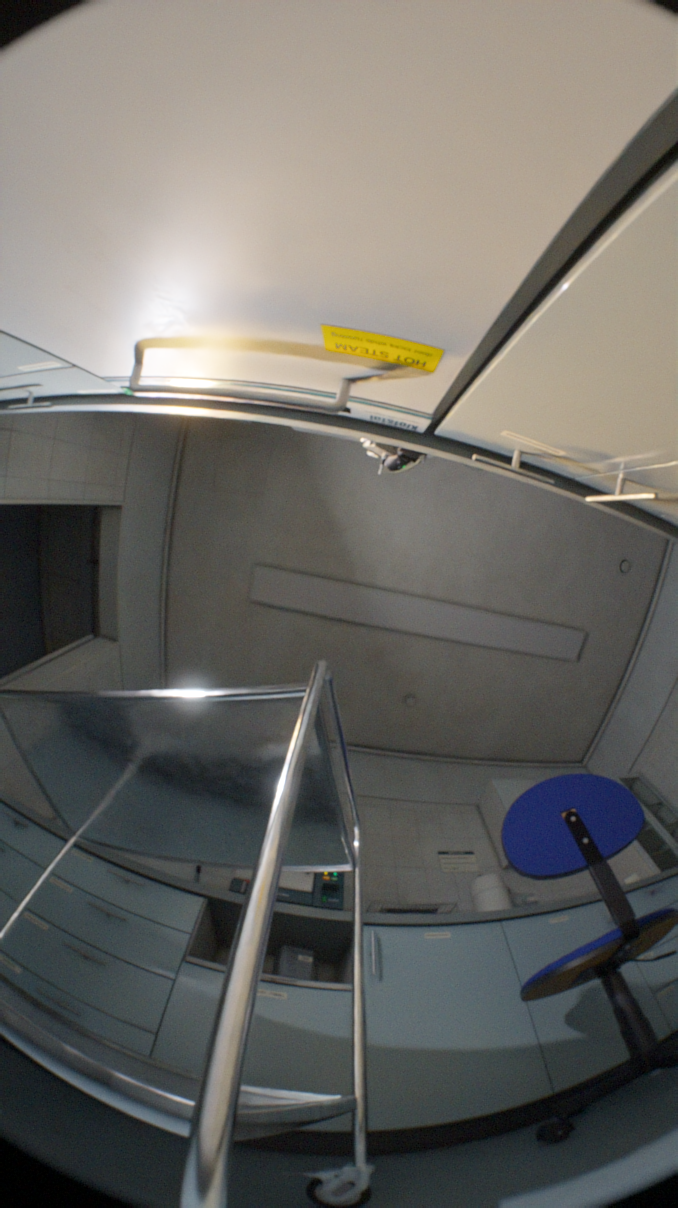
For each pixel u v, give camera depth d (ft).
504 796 6.637
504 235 0.355
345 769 2.272
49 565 7.673
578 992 1.811
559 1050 1.128
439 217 0.352
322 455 7.325
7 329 0.600
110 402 1.599
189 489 7.393
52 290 0.484
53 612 8.024
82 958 1.411
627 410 0.792
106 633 6.115
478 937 2.774
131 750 1.755
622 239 0.265
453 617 8.178
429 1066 1.199
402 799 7.405
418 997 2.004
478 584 8.137
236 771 1.786
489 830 6.540
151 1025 1.097
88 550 7.494
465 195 0.291
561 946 2.514
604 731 9.191
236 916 2.866
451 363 0.883
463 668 8.676
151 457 6.072
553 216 0.279
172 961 1.856
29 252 0.302
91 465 4.394
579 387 0.786
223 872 4.482
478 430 1.441
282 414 1.685
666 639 7.577
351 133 0.199
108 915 2.009
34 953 1.133
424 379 1.042
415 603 8.068
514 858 2.284
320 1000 1.878
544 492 7.613
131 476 5.590
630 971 1.877
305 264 0.529
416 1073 1.126
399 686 8.748
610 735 8.869
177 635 8.273
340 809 1.847
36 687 3.844
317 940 3.025
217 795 1.839
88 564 7.585
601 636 8.605
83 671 5.078
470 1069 1.121
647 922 1.381
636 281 0.336
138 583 6.684
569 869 2.017
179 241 0.426
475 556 7.968
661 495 1.388
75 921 1.750
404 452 2.301
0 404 1.497
